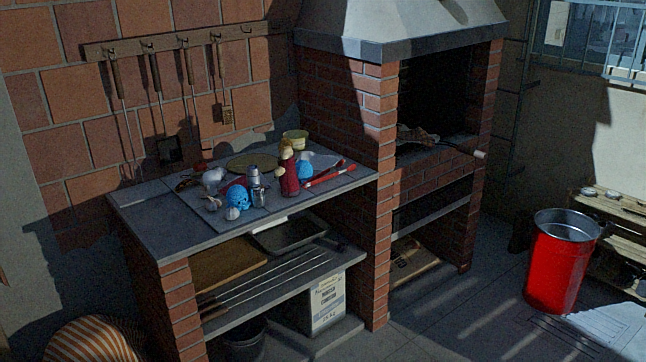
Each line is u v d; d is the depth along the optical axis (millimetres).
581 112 2591
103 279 1919
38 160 1618
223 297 1896
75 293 1862
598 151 2581
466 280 2683
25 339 1796
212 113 1984
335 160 2008
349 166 1917
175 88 1842
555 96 2683
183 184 1799
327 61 1974
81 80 1619
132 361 1759
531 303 2465
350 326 2319
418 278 2630
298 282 1972
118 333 1742
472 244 2673
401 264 2518
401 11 1772
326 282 2172
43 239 1715
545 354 2183
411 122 2394
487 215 3311
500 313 2437
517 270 2750
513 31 2764
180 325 1597
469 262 2727
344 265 2081
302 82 2165
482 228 3164
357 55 1798
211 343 2236
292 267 2064
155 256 1428
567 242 2200
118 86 1643
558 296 2352
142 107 1793
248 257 2100
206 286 1926
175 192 1799
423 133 2148
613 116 2462
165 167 1933
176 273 1515
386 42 1703
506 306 2483
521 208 3088
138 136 1814
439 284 2631
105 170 1778
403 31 1762
